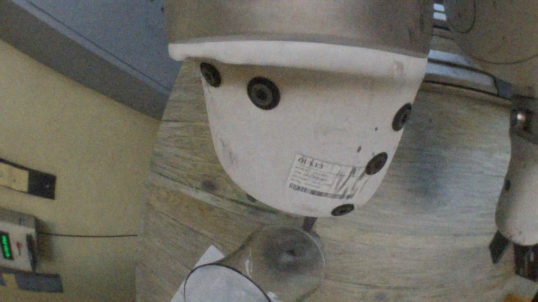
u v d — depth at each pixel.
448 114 0.169
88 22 0.278
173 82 0.571
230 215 0.257
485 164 0.126
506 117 0.113
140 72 0.459
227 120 0.053
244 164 0.057
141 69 0.458
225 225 0.255
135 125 0.838
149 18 0.440
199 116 0.337
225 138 0.059
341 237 0.192
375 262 0.164
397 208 0.174
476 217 0.116
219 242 0.251
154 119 0.943
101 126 0.668
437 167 0.163
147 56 0.467
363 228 0.184
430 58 0.161
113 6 0.325
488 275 0.068
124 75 0.439
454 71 0.142
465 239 0.116
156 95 0.569
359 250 0.177
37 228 0.328
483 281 0.070
